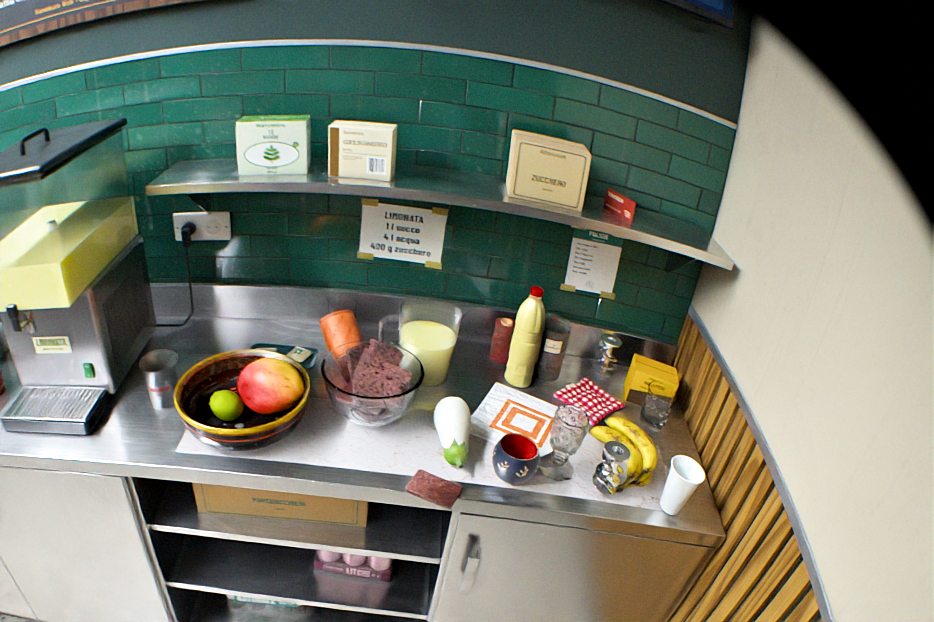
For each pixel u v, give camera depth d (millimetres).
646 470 1191
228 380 1380
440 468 1242
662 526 1158
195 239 1444
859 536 689
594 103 1013
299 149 1109
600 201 1167
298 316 1582
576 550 1258
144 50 1039
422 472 1221
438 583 1447
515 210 1095
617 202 1089
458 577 1384
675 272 1295
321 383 1416
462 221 1330
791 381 901
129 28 987
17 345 1279
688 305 1354
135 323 1411
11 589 1750
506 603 1433
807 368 840
